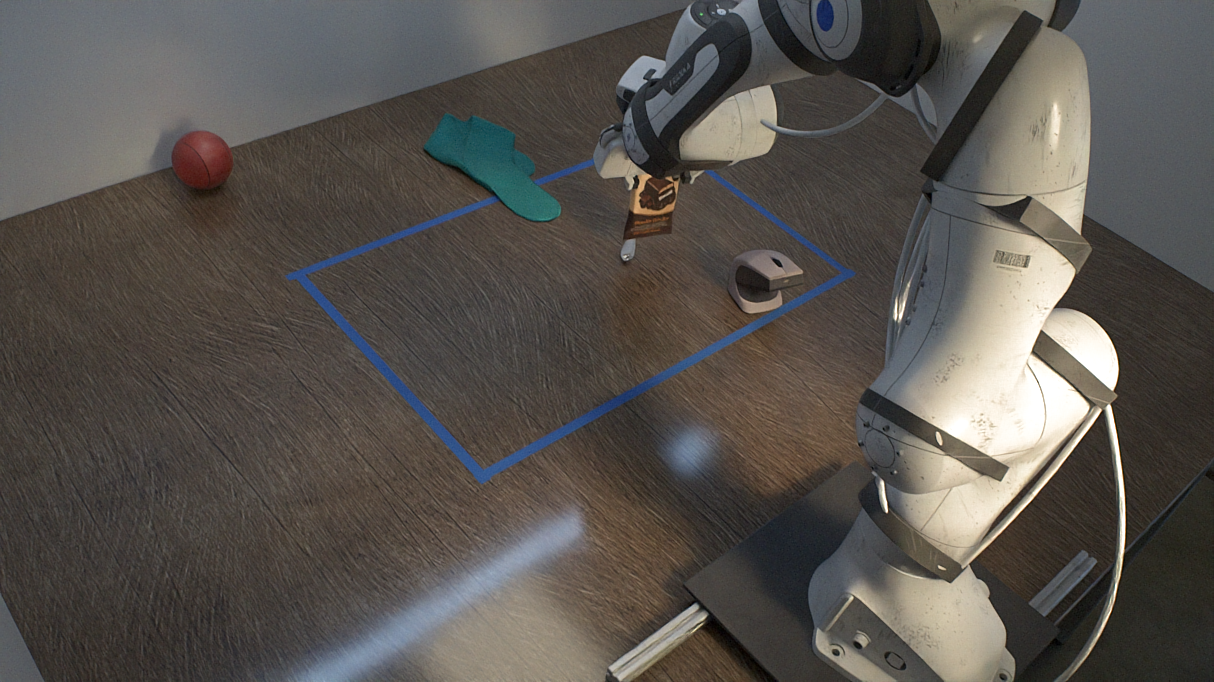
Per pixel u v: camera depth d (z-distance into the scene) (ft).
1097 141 5.424
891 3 2.334
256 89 5.109
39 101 4.422
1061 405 2.676
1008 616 3.594
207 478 3.741
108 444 3.800
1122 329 4.962
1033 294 2.462
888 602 3.201
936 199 2.535
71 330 4.190
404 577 3.539
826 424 4.285
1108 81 5.248
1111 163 5.414
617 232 5.063
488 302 4.593
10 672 1.874
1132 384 4.681
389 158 5.299
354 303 4.492
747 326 4.670
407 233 4.877
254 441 3.887
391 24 5.415
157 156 4.965
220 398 4.020
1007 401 2.532
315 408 4.038
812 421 4.288
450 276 4.690
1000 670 3.406
